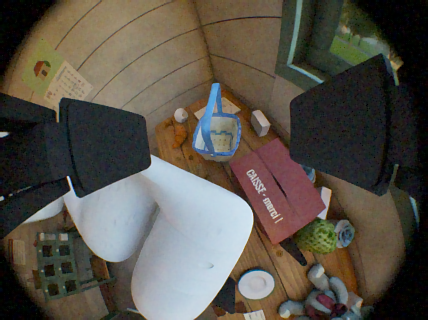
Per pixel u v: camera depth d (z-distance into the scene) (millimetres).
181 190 66
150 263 56
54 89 204
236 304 182
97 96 406
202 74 590
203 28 327
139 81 474
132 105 575
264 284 197
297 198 184
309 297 112
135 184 77
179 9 224
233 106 485
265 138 387
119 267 1140
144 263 58
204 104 574
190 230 57
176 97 671
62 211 1025
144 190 79
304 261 127
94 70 292
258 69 273
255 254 252
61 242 612
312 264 175
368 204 90
